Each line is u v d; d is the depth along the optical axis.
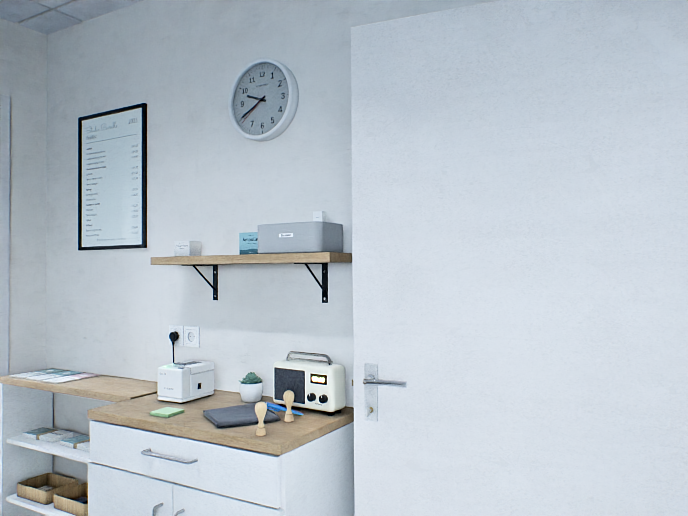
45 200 2.852
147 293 2.476
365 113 1.742
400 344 1.687
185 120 2.377
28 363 2.762
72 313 2.736
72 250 2.744
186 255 2.197
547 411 1.528
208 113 2.313
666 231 1.430
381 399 1.706
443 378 1.636
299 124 2.085
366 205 1.736
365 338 1.729
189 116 2.366
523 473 1.549
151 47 2.488
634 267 1.456
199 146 2.335
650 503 1.432
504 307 1.576
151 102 2.483
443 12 1.656
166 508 1.748
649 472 1.434
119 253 2.572
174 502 1.732
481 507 1.589
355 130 1.754
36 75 2.824
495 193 1.591
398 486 1.681
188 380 2.039
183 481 1.714
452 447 1.623
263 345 2.152
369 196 1.733
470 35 1.625
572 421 1.504
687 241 1.412
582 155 1.507
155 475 1.775
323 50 2.038
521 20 1.573
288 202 2.104
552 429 1.523
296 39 2.098
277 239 1.903
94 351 2.650
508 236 1.575
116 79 2.602
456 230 1.630
